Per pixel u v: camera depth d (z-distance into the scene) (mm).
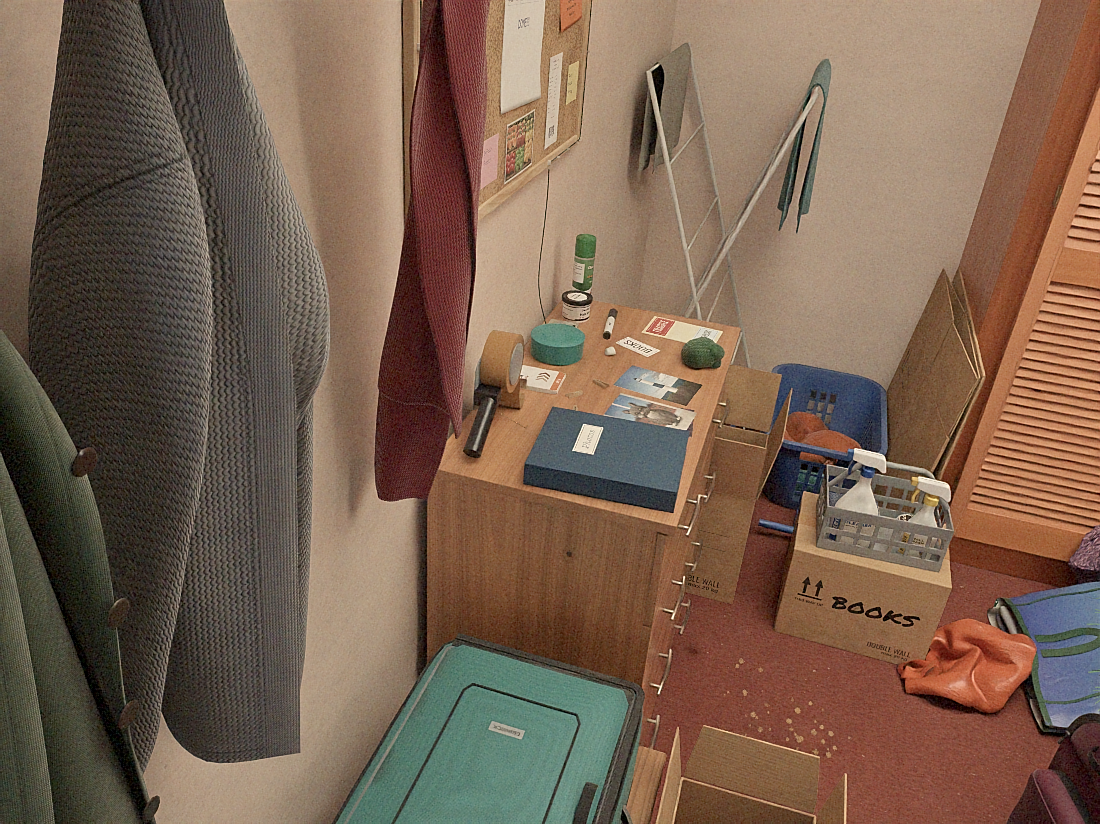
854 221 3001
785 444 2781
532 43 1590
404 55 1156
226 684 769
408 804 1187
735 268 3196
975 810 1999
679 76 2705
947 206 2893
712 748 1474
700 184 3097
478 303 1643
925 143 2828
